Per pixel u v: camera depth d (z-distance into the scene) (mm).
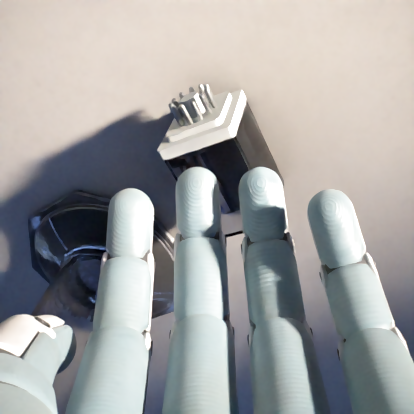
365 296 117
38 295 351
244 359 350
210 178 154
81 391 109
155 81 233
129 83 236
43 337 106
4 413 57
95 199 280
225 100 216
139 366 120
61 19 223
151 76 232
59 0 218
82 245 289
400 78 210
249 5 204
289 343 118
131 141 256
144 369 122
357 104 221
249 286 138
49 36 230
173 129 217
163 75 230
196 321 132
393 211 251
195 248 146
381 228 259
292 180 252
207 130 206
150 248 152
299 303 133
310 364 114
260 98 228
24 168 281
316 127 231
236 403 113
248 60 218
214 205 153
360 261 124
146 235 148
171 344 131
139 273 141
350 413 364
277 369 111
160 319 341
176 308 141
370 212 254
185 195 152
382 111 221
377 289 119
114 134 256
